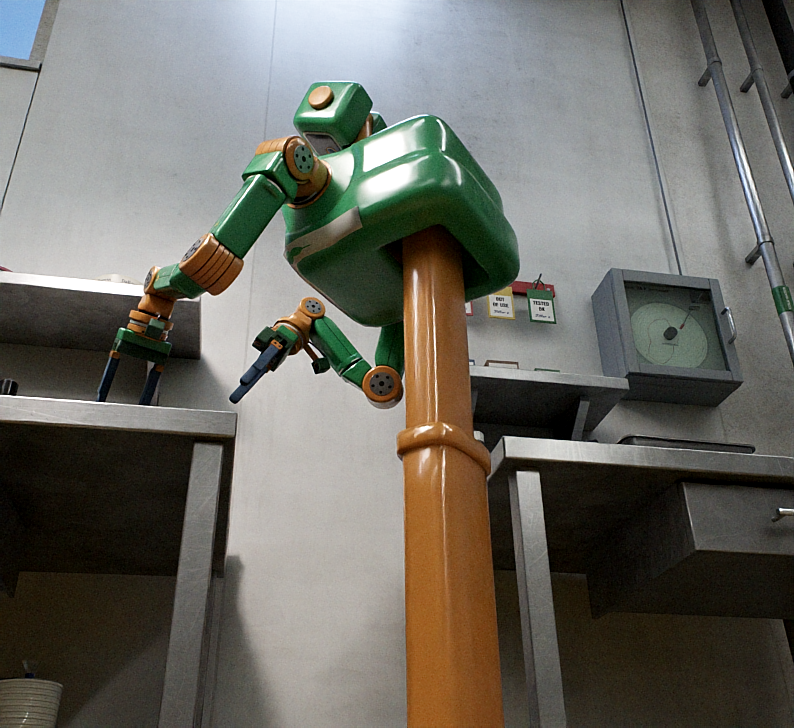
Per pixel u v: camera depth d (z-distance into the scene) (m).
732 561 1.445
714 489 1.417
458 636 0.994
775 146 2.697
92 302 1.789
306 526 1.848
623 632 1.872
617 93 2.802
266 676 1.678
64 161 2.212
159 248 2.136
